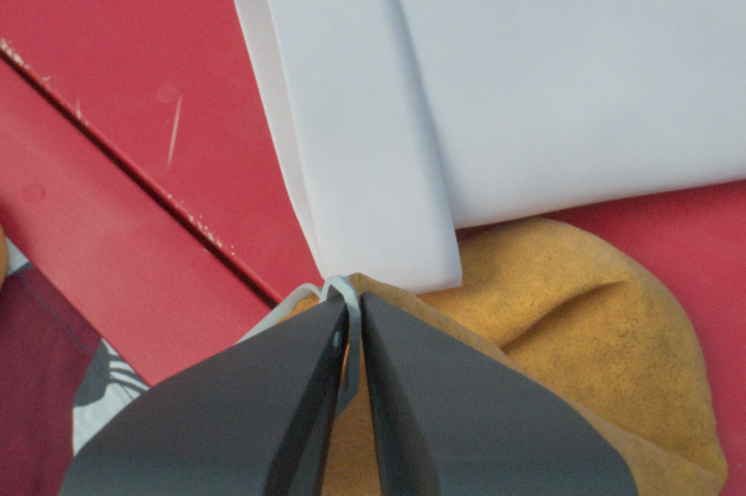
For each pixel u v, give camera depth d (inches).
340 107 9.47
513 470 2.83
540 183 10.21
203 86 13.13
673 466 9.09
